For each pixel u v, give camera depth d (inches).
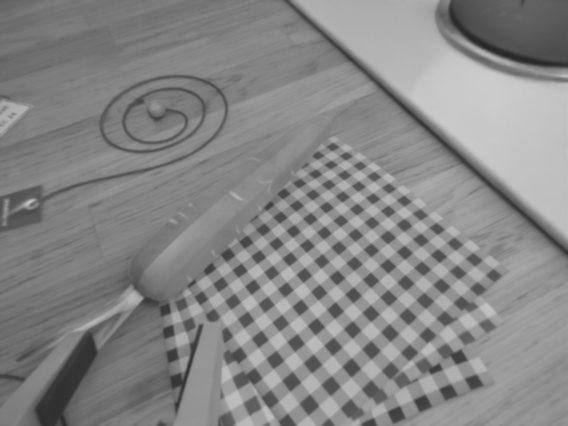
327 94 11.96
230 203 8.31
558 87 10.89
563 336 7.42
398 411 6.88
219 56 13.54
